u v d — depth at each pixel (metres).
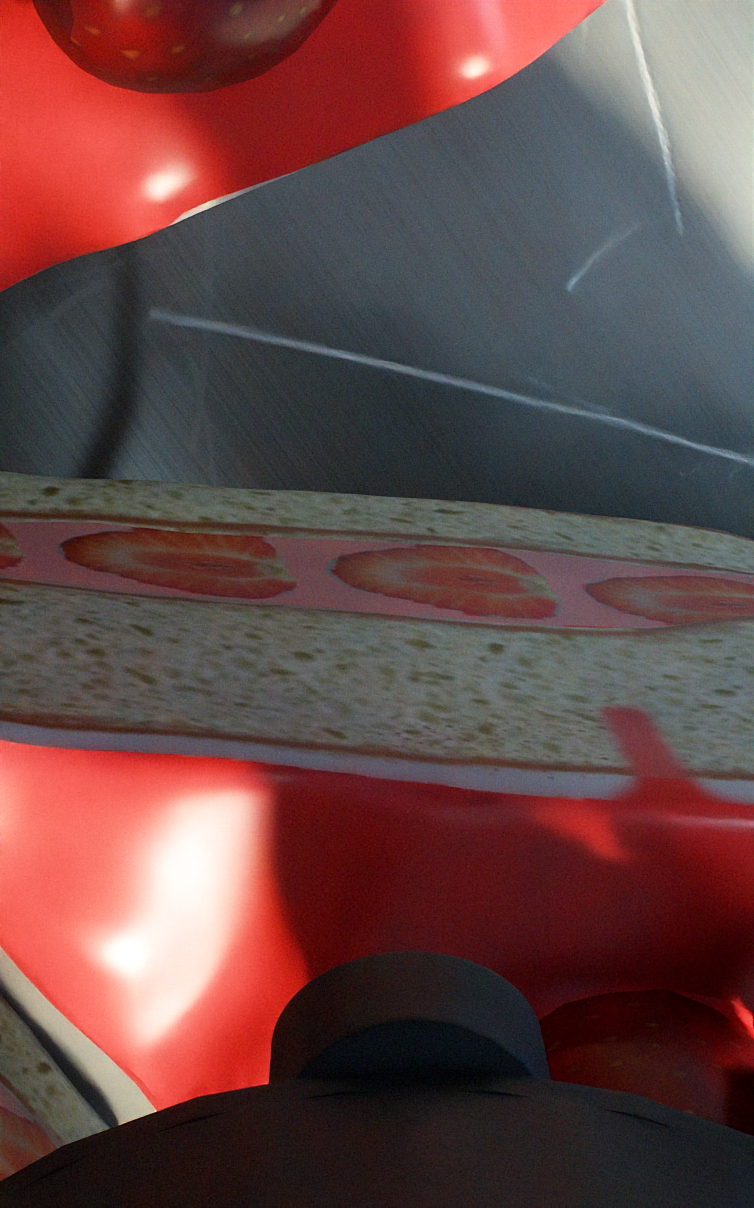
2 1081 0.291
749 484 0.281
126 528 0.233
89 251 0.212
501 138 0.271
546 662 0.217
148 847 0.190
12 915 0.190
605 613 0.230
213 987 0.195
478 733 0.200
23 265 0.213
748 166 0.270
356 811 0.191
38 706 0.194
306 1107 0.091
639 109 0.269
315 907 0.193
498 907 0.194
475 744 0.198
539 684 0.213
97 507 0.236
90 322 0.279
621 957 0.195
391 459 0.282
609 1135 0.089
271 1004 0.194
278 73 0.202
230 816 0.191
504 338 0.277
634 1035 0.185
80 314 0.279
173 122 0.205
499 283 0.275
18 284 0.278
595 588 0.235
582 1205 0.083
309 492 0.248
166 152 0.206
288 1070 0.096
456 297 0.276
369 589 0.227
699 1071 0.183
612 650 0.222
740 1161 0.091
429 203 0.273
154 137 0.206
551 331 0.277
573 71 0.268
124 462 0.284
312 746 0.194
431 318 0.277
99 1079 0.308
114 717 0.193
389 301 0.277
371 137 0.205
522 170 0.272
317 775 0.192
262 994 0.195
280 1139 0.088
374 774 0.192
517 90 0.269
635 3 0.266
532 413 0.280
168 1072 0.196
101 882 0.190
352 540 0.238
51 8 0.172
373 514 0.245
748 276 0.274
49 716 0.192
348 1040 0.093
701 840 0.194
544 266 0.275
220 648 0.209
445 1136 0.088
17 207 0.212
